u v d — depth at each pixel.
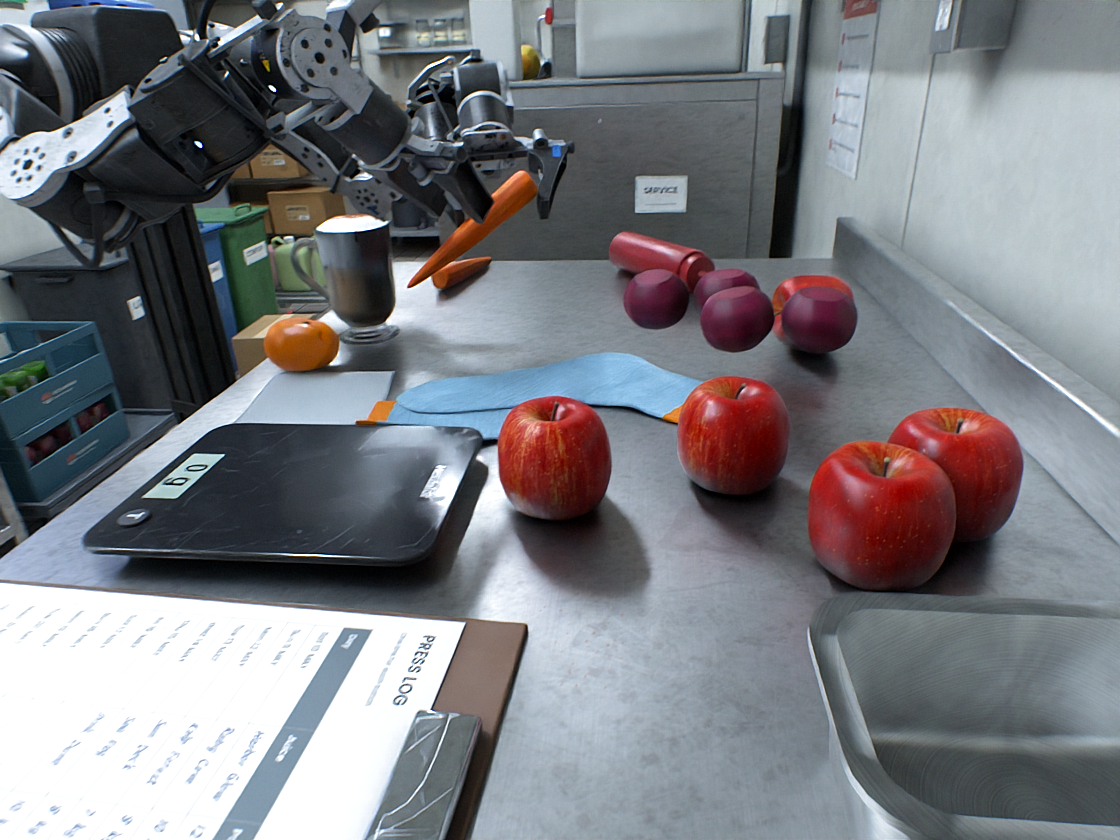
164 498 0.469
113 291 2.461
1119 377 0.502
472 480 0.513
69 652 0.361
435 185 0.706
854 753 0.224
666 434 0.567
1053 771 0.286
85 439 2.120
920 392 0.623
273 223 5.313
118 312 2.493
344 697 0.329
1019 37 0.644
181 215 0.849
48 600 0.399
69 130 0.543
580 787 0.289
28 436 1.919
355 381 0.687
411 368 0.716
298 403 0.645
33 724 0.321
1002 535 0.432
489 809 0.282
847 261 0.985
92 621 0.382
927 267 0.846
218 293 3.064
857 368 0.677
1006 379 0.549
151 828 0.274
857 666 0.292
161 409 2.467
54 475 2.007
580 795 0.286
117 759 0.302
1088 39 0.543
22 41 0.672
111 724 0.319
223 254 3.193
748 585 0.398
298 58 0.521
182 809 0.280
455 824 0.272
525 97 1.496
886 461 0.377
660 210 1.562
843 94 1.210
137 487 0.520
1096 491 0.438
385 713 0.320
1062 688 0.287
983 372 0.586
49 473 1.990
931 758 0.293
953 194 0.777
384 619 0.375
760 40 2.131
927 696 0.295
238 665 0.349
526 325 0.828
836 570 0.390
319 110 0.568
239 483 0.484
